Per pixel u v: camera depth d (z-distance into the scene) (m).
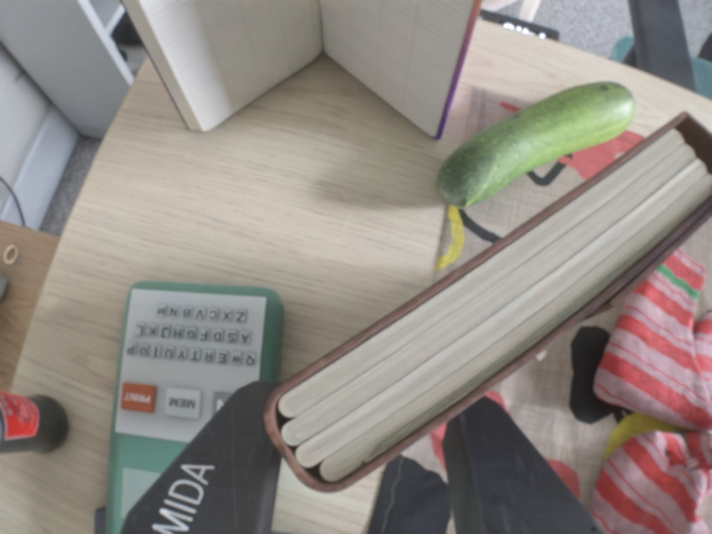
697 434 0.283
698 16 1.335
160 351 0.279
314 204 0.342
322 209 0.341
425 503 0.289
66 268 0.330
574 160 0.350
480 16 0.415
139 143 0.356
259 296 0.291
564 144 0.319
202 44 0.280
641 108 0.366
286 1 0.295
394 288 0.326
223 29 0.281
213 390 0.275
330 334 0.318
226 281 0.327
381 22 0.287
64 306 0.323
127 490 0.259
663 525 0.265
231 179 0.347
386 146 0.354
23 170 1.015
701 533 0.256
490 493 0.126
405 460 0.296
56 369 0.311
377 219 0.339
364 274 0.328
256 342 0.282
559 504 0.123
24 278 0.473
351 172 0.348
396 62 0.311
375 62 0.329
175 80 0.292
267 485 0.128
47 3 0.672
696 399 0.278
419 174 0.348
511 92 0.367
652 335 0.294
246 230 0.337
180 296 0.289
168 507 0.115
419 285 0.326
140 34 0.248
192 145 0.355
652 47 0.453
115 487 0.260
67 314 0.321
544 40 0.383
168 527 0.109
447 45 0.261
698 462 0.264
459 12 0.233
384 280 0.327
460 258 0.330
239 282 0.327
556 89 0.369
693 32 1.312
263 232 0.336
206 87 0.315
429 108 0.325
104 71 0.863
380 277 0.328
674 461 0.270
